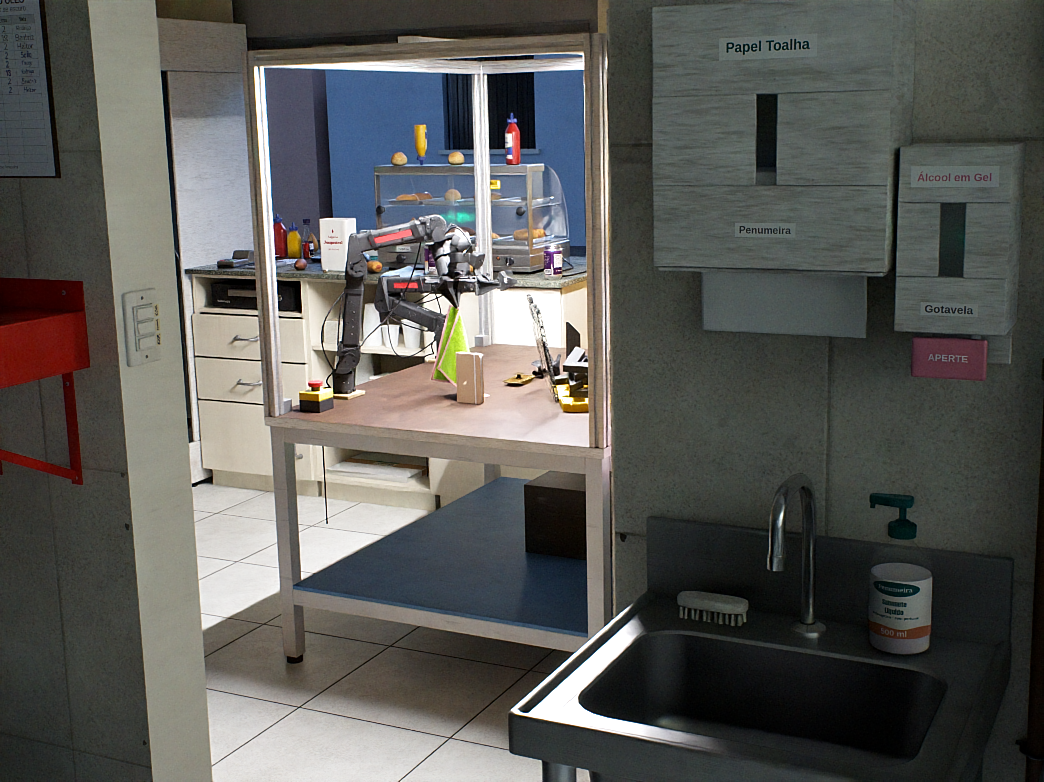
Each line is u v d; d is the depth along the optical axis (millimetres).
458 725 3438
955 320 1488
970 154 1450
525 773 3180
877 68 1456
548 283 4816
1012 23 1507
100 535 2269
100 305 2175
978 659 1583
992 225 1453
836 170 1495
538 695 1503
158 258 2246
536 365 4135
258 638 4046
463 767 3217
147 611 2279
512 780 3149
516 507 4493
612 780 1474
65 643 2353
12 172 2199
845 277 1584
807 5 1476
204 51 5566
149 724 2303
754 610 1752
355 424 3590
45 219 2192
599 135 3124
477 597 3666
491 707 3537
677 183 1578
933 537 1651
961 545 1638
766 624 1703
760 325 1643
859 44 1460
